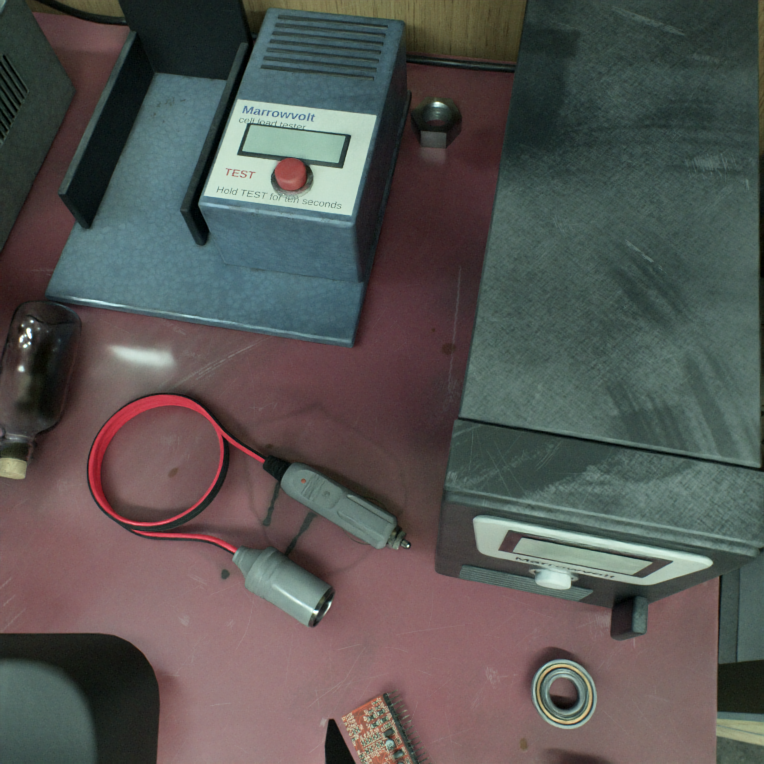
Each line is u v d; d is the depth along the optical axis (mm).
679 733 358
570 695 367
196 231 459
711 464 243
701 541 233
